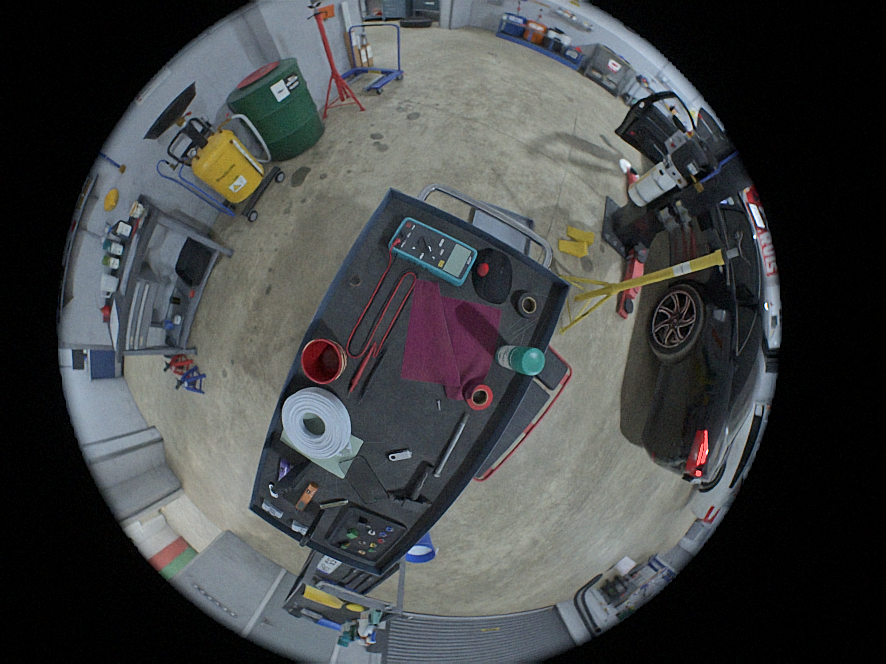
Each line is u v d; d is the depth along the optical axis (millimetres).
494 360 541
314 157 1511
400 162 1502
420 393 536
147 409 1347
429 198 1481
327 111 1555
